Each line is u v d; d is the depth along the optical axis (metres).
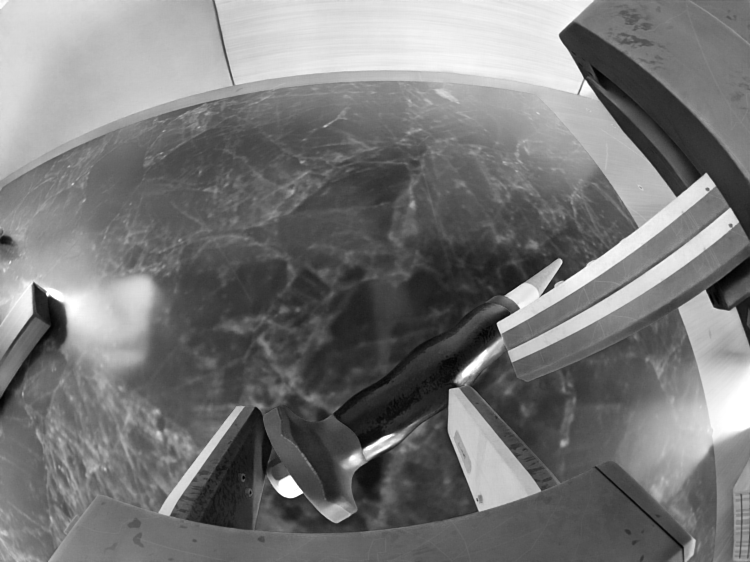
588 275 0.051
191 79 0.255
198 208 0.171
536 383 0.122
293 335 0.133
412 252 0.157
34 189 0.197
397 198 0.177
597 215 0.180
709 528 0.053
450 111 0.235
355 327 0.136
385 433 0.086
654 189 0.209
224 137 0.211
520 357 0.064
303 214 0.169
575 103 0.283
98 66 0.193
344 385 0.122
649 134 0.051
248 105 0.238
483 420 0.071
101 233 0.161
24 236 0.161
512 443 0.058
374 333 0.134
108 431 0.099
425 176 0.188
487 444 0.062
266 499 0.095
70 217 0.170
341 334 0.134
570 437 0.107
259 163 0.193
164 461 0.097
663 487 0.083
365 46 0.264
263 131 0.214
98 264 0.148
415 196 0.178
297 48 0.255
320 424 0.089
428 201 0.177
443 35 0.256
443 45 0.267
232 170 0.189
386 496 0.098
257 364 0.125
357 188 0.180
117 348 0.122
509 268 0.154
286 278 0.148
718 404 0.101
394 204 0.174
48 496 0.067
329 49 0.262
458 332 0.111
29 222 0.170
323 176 0.186
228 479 0.057
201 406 0.113
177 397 0.114
